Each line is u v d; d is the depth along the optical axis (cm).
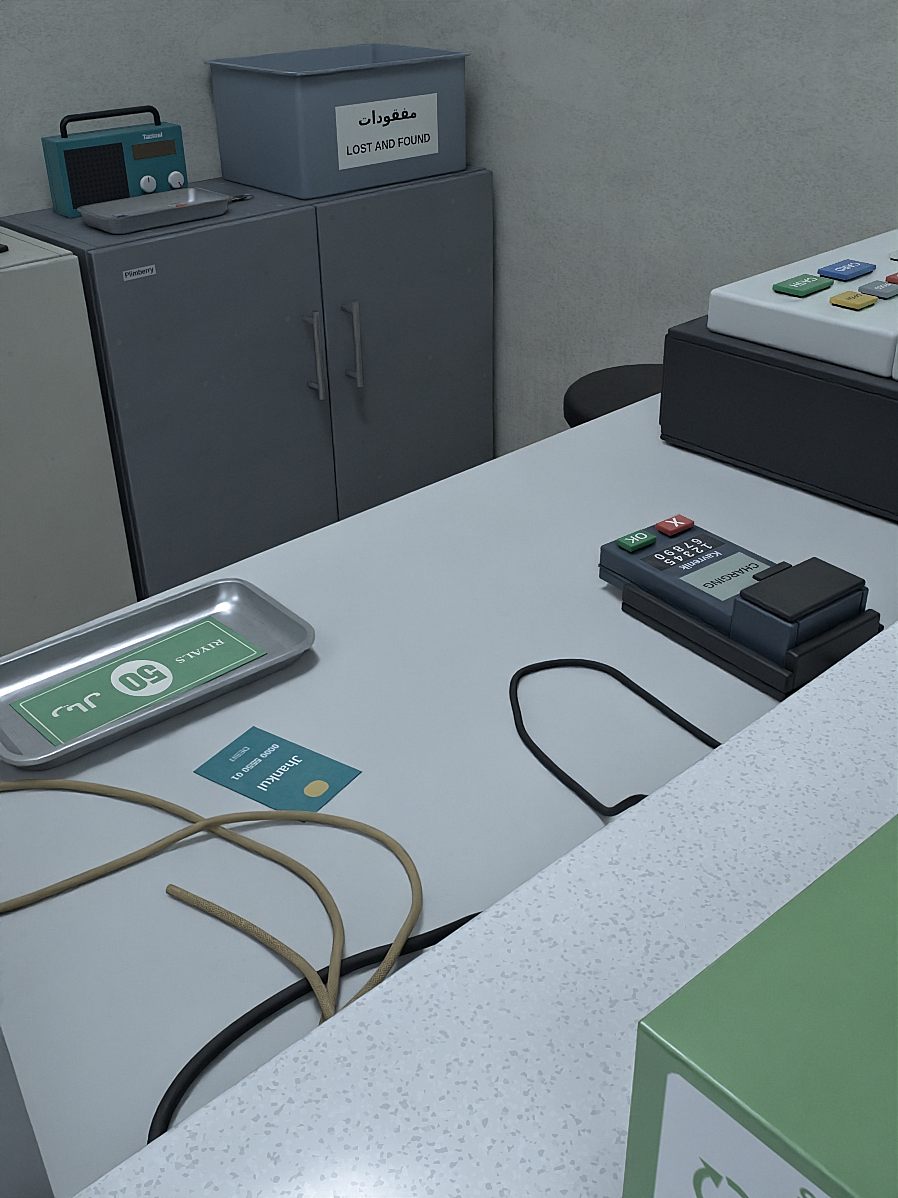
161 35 223.2
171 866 64.3
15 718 75.7
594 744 72.8
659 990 31.0
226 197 210.1
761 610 76.4
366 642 83.4
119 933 60.1
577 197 232.3
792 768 38.8
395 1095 28.4
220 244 205.6
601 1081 28.6
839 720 41.0
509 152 241.3
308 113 212.5
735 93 199.0
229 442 222.0
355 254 226.1
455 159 237.8
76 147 207.0
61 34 210.7
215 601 87.2
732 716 75.0
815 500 101.5
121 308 197.3
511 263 252.0
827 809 37.0
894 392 92.9
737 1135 19.2
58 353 192.6
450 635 84.0
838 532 96.3
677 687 77.9
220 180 237.8
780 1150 18.4
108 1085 52.3
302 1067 29.2
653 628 84.0
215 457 221.0
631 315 232.8
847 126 186.6
